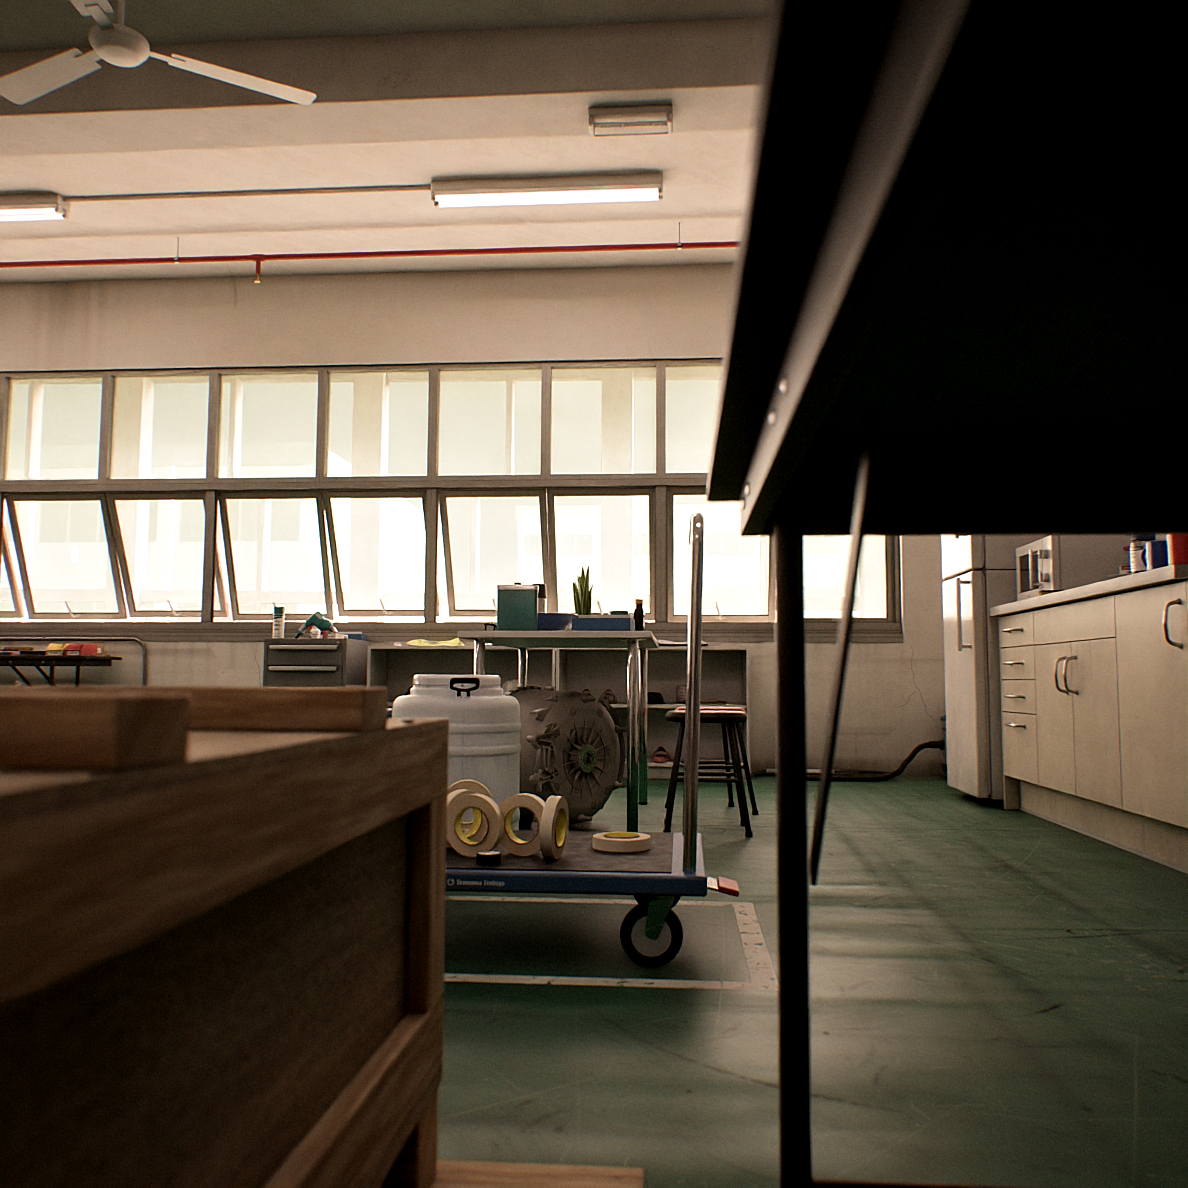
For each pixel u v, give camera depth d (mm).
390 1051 799
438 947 929
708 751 6367
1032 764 4301
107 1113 430
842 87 312
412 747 840
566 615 4292
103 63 4397
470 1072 1515
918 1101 1418
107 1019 430
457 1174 926
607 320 6694
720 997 1879
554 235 6248
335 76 4308
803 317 474
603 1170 935
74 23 4244
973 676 4806
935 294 479
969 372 600
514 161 5357
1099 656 3610
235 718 718
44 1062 387
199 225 6134
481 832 2361
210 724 719
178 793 449
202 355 6893
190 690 722
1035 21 214
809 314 452
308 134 4559
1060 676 3982
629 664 3781
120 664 6756
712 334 6631
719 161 5347
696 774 2097
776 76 307
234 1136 552
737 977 2006
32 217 5829
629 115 4333
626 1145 1280
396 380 8343
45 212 5755
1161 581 3066
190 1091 502
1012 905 2663
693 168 5421
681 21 4209
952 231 412
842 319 391
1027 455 819
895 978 2004
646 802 4783
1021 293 477
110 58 3772
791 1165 827
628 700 3773
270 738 634
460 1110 1381
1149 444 779
